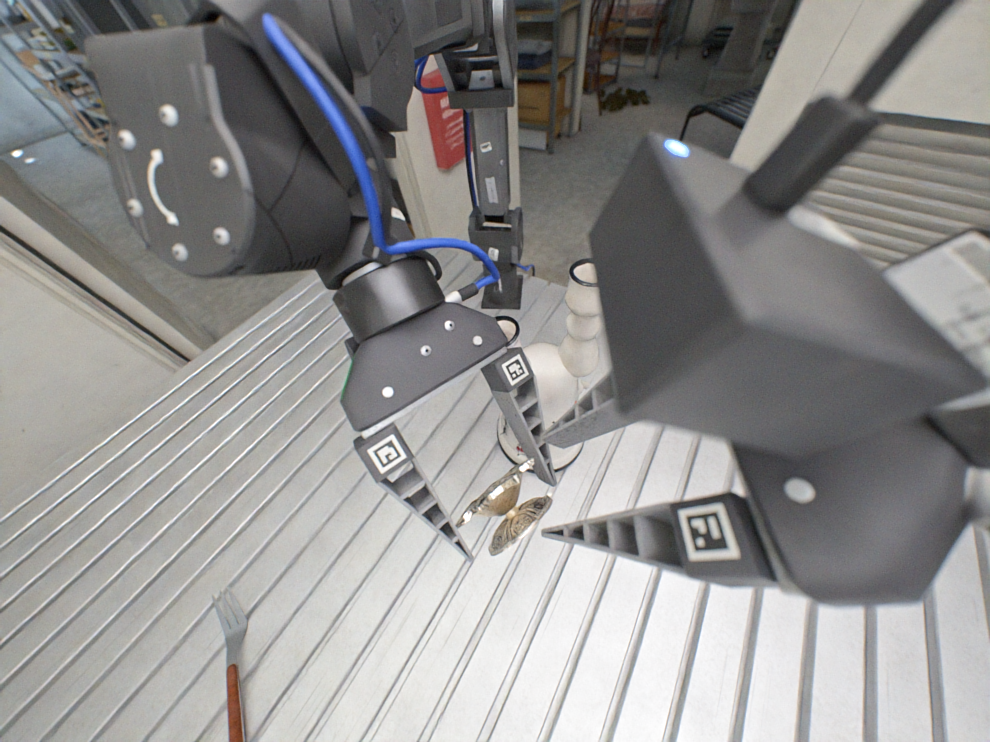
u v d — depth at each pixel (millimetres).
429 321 192
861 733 295
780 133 915
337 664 357
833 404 55
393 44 160
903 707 302
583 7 2286
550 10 2120
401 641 364
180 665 370
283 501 469
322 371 605
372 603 387
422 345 190
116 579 435
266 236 115
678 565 132
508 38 335
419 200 1389
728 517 106
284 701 353
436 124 1245
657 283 62
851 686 313
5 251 595
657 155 74
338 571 410
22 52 3033
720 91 3102
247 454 526
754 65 2902
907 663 318
